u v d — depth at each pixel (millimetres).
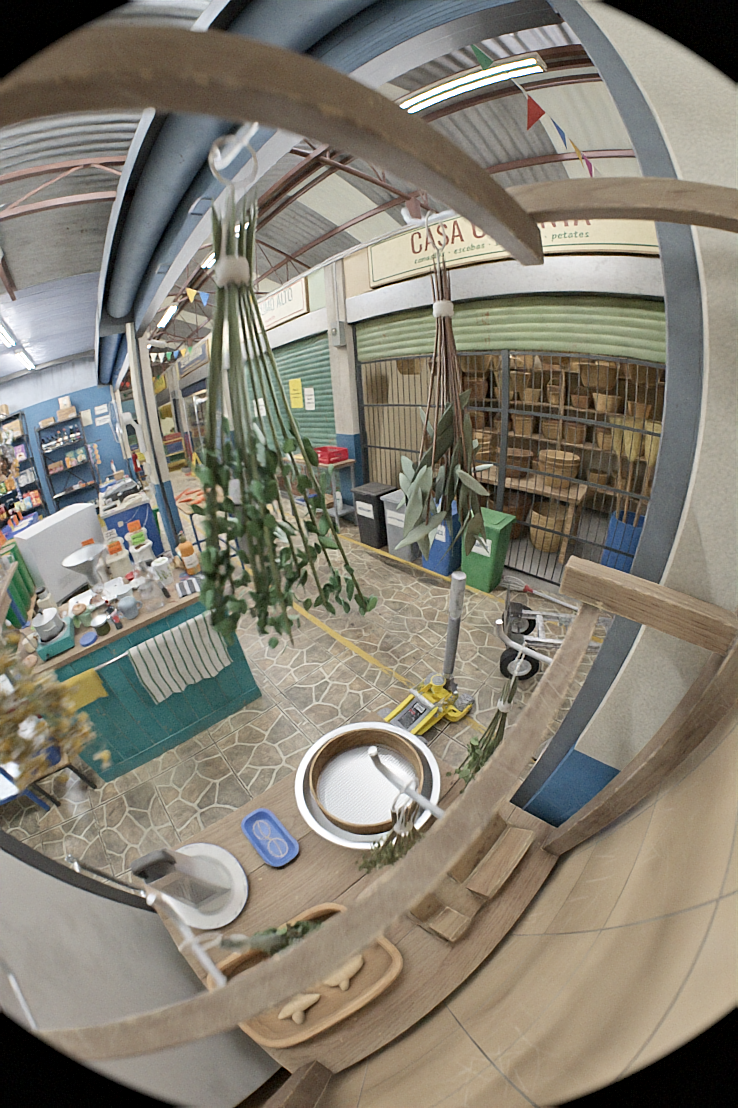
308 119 59
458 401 243
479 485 264
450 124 1492
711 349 168
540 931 235
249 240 109
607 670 409
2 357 2179
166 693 1355
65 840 785
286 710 1799
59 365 3811
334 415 4010
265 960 260
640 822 252
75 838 823
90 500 5093
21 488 3947
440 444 273
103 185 706
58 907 153
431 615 2536
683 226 127
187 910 331
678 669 291
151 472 2609
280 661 2176
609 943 98
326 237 4045
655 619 236
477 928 320
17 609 1132
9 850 160
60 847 734
